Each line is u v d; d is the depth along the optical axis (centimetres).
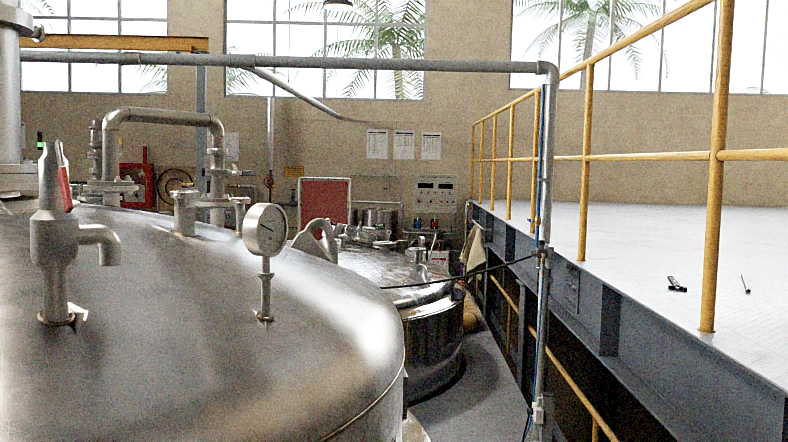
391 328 162.3
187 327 120.4
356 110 991.2
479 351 616.3
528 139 991.2
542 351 414.3
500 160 683.5
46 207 108.4
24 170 172.4
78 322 112.3
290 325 134.9
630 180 993.7
